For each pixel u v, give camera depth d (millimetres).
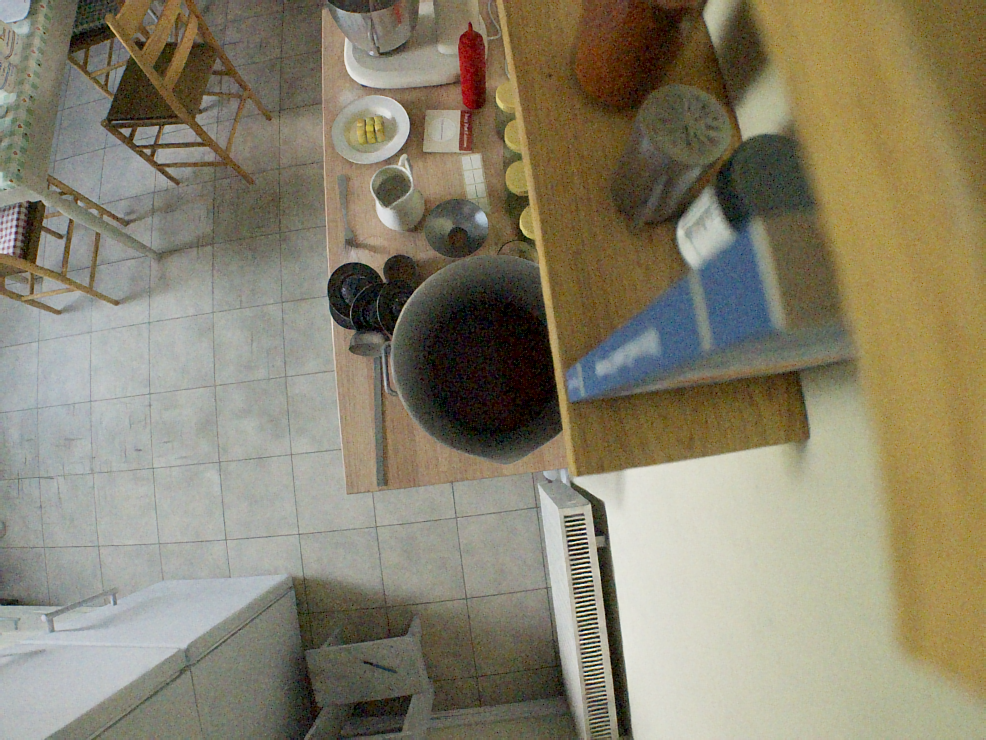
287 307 1798
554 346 350
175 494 1685
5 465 1681
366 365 864
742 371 222
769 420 338
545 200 361
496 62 963
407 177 800
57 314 1771
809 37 59
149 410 1730
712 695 550
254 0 2023
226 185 1873
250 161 1890
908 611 53
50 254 1821
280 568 1654
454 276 722
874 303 57
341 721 1412
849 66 53
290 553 1663
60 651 918
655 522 739
